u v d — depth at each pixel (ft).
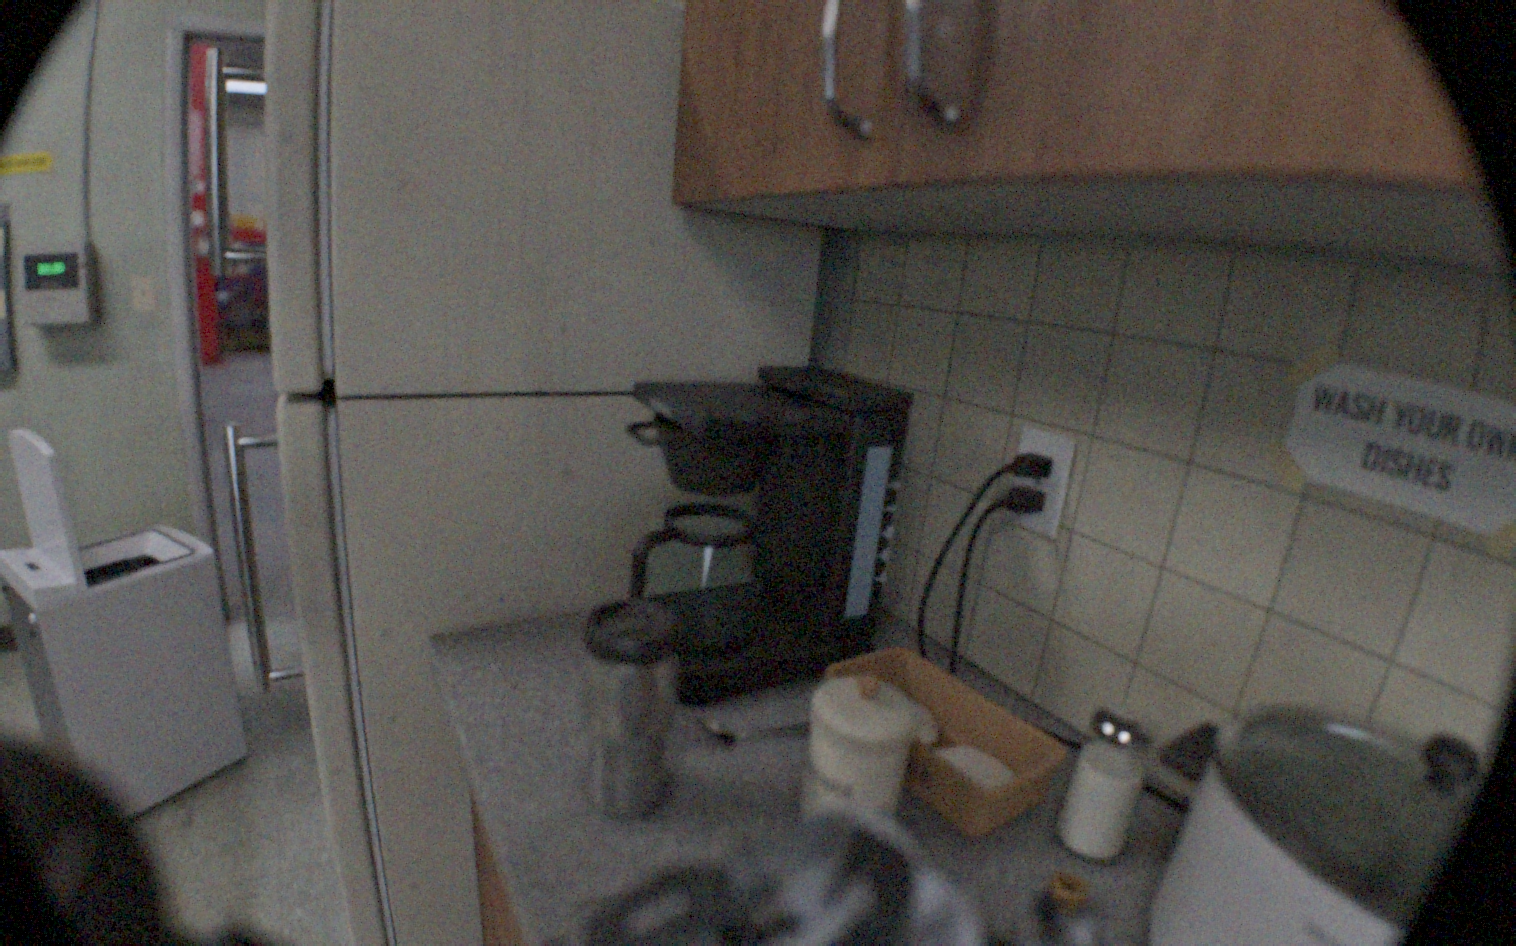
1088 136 1.299
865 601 2.739
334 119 2.239
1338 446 1.760
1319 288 1.770
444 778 3.136
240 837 5.113
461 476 2.812
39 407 6.456
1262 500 1.953
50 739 4.868
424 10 2.276
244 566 2.569
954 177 1.594
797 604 2.869
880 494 2.618
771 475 3.005
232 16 6.438
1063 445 2.503
